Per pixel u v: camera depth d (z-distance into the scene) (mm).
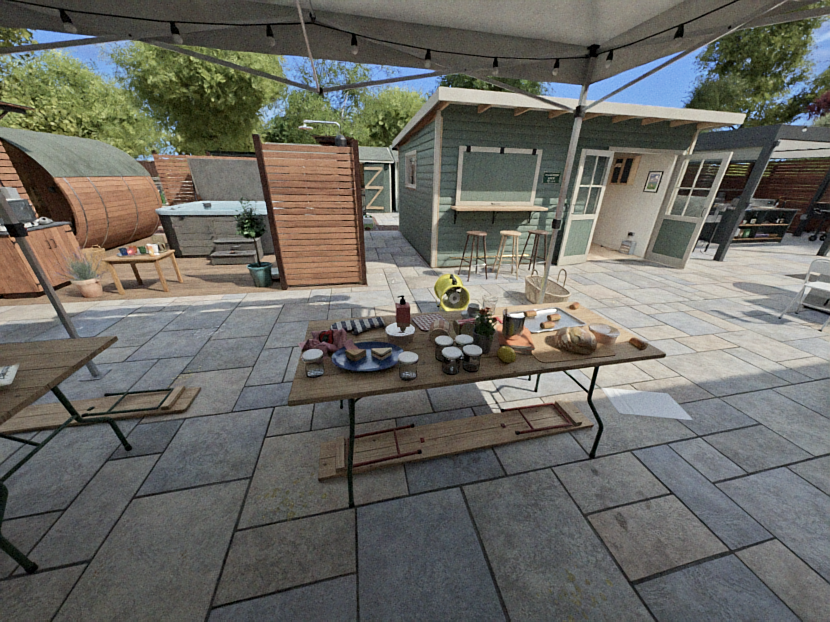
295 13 1818
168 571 1255
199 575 1245
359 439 1866
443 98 3864
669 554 1353
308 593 1199
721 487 1656
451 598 1195
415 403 2211
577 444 1903
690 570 1298
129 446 1779
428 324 1711
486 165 4849
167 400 2092
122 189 6015
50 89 33348
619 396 2331
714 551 1368
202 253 5678
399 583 1235
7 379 1149
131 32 1707
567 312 1890
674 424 2078
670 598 1210
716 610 1179
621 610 1173
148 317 3391
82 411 2028
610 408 2209
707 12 1557
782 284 5029
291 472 1680
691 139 5494
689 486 1658
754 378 2588
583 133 5014
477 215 5211
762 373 2659
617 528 1449
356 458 1741
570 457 1813
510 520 1472
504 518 1480
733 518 1504
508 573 1274
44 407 2054
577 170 5044
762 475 1729
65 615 1125
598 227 7729
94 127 36837
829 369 2740
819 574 1299
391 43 1948
